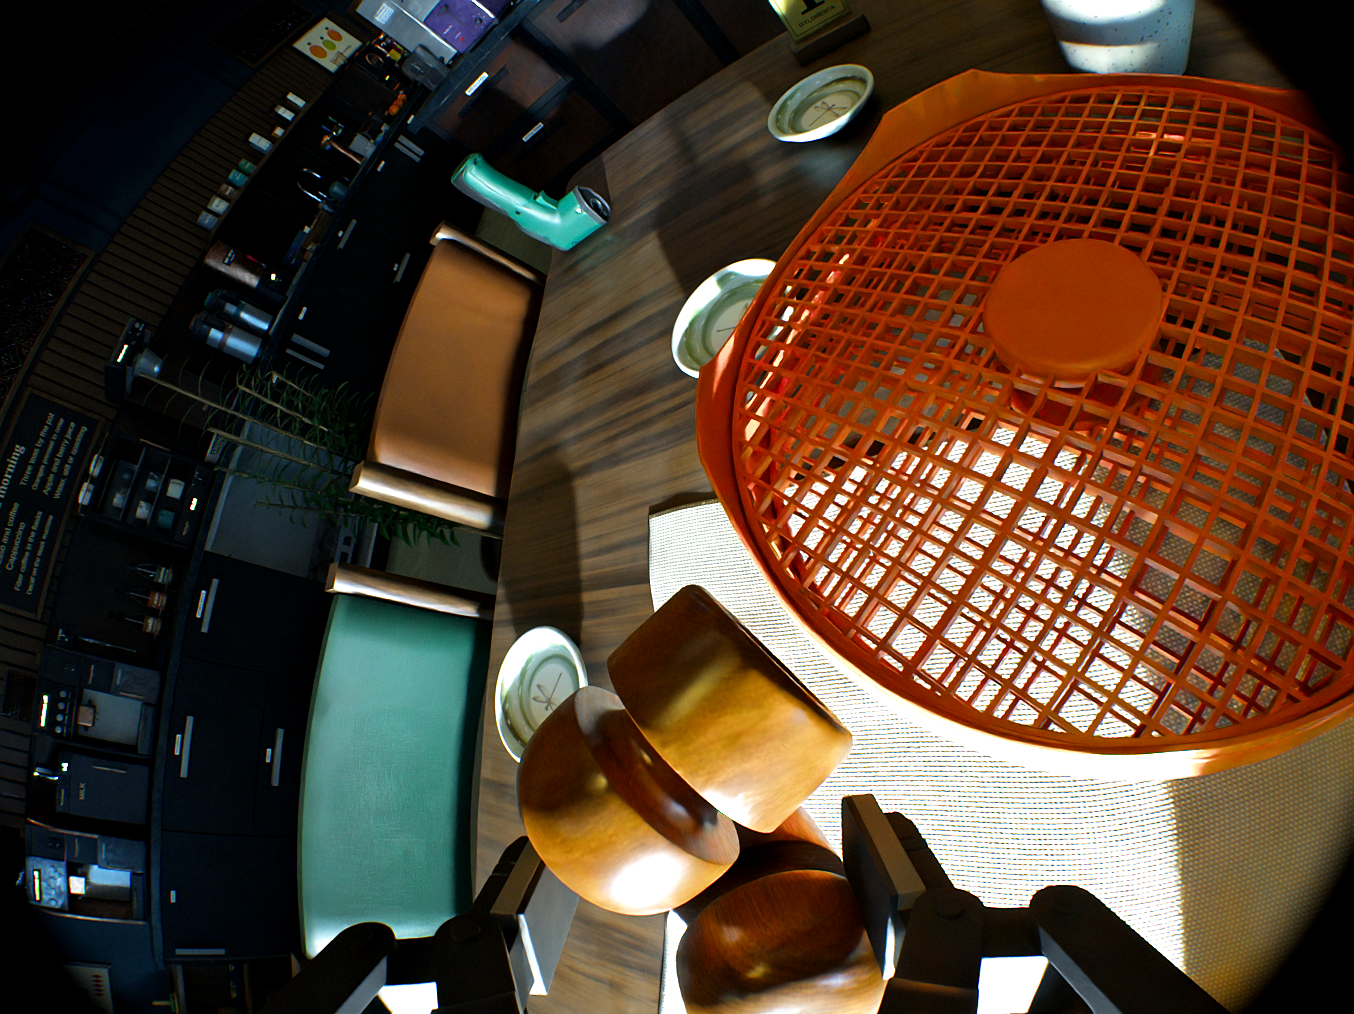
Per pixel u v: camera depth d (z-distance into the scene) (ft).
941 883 0.254
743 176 1.358
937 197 0.732
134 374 5.625
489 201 1.620
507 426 1.989
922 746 0.680
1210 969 0.327
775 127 1.239
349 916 1.123
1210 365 0.550
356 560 7.966
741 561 0.976
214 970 5.085
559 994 0.890
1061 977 0.173
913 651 0.733
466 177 1.520
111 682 4.480
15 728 3.968
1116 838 0.478
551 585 1.303
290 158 9.182
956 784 0.633
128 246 6.281
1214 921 0.353
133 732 4.846
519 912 0.258
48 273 5.050
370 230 8.547
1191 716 0.383
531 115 4.814
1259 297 0.365
